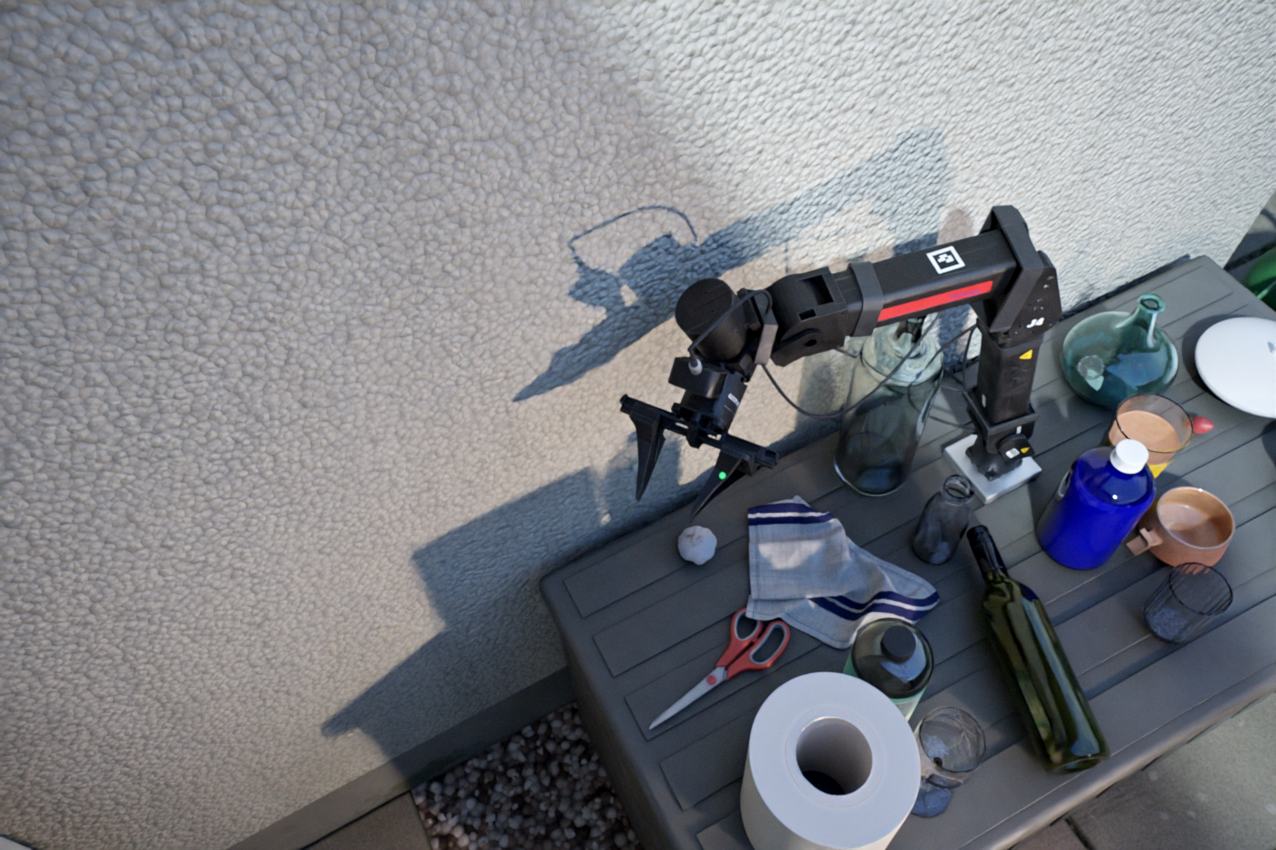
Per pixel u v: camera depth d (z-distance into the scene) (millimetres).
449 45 748
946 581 1348
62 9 616
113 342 800
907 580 1344
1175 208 1545
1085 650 1291
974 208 1269
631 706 1264
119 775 1273
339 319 891
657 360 1176
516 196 885
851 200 1130
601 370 1136
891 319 1048
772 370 1322
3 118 645
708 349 1011
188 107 691
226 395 894
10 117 647
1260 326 1492
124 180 708
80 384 815
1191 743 1790
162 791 1354
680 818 1195
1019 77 1116
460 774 1790
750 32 879
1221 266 1805
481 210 877
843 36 938
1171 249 1650
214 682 1223
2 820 1221
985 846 1174
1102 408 1485
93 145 681
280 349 884
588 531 1402
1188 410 1480
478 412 1083
